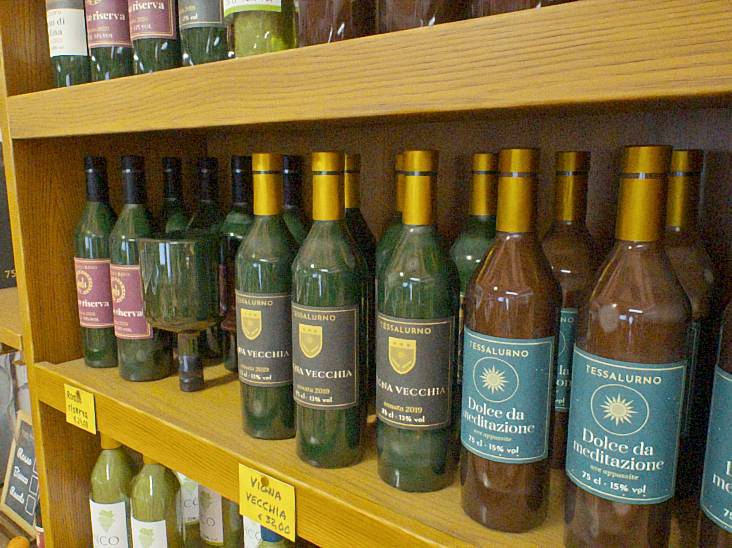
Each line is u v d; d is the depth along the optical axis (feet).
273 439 2.083
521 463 1.516
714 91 0.975
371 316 2.404
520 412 1.489
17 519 5.051
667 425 1.305
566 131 2.169
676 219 1.630
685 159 1.597
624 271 1.302
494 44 1.191
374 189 2.743
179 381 2.545
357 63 1.405
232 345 2.736
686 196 1.613
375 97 1.387
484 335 1.494
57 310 2.866
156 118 1.928
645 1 1.016
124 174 2.555
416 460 1.723
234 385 2.613
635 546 1.351
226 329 2.739
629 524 1.344
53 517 2.966
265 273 1.970
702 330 1.613
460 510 1.664
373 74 1.382
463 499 1.634
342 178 1.816
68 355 2.934
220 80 1.711
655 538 1.355
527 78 1.160
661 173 1.277
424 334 1.653
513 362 1.468
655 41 1.015
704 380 1.653
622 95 1.060
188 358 2.501
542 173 2.246
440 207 2.540
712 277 1.604
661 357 1.271
